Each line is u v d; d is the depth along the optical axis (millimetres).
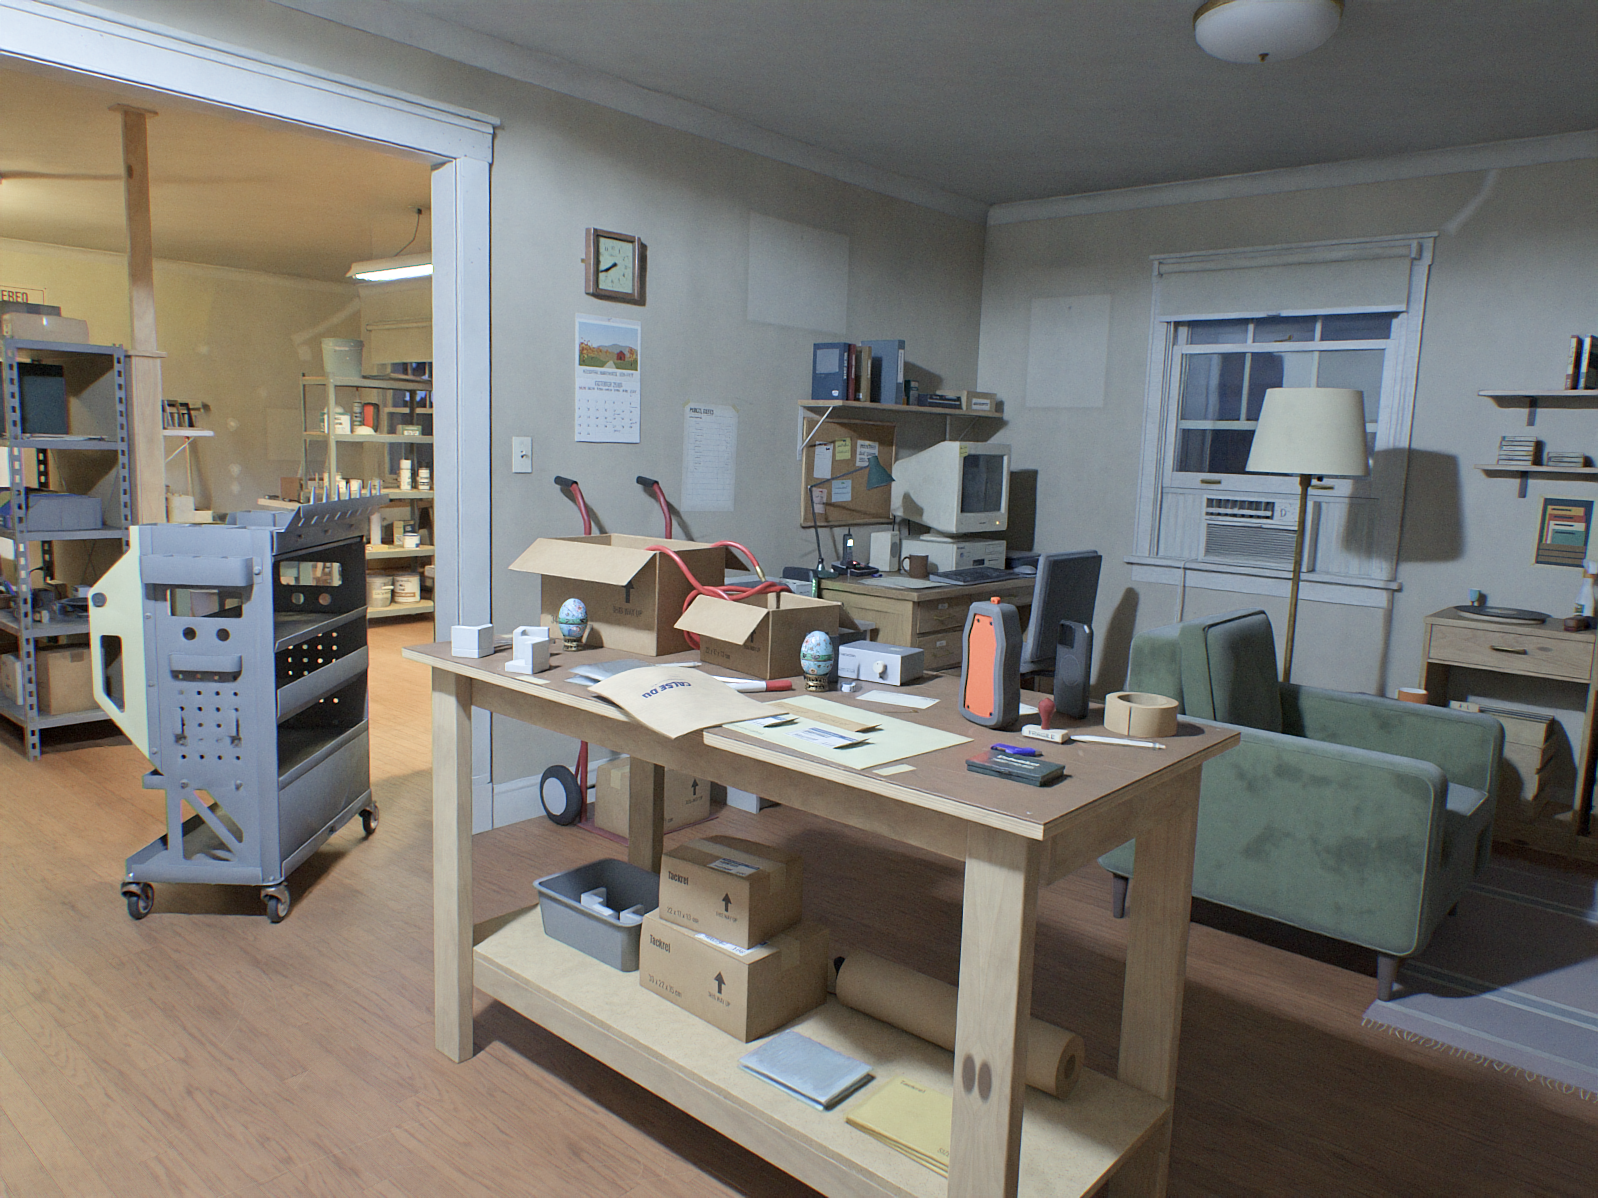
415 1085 2246
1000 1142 1455
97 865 3289
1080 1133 1764
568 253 3687
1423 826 2600
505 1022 2497
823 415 4745
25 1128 2067
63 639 5138
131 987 2592
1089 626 1825
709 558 2344
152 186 5644
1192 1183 2029
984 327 5547
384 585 7369
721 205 4170
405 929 2942
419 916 3023
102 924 2908
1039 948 2963
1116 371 5117
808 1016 2093
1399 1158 2124
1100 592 5256
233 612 3350
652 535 4104
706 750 1813
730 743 1664
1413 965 2930
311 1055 2339
